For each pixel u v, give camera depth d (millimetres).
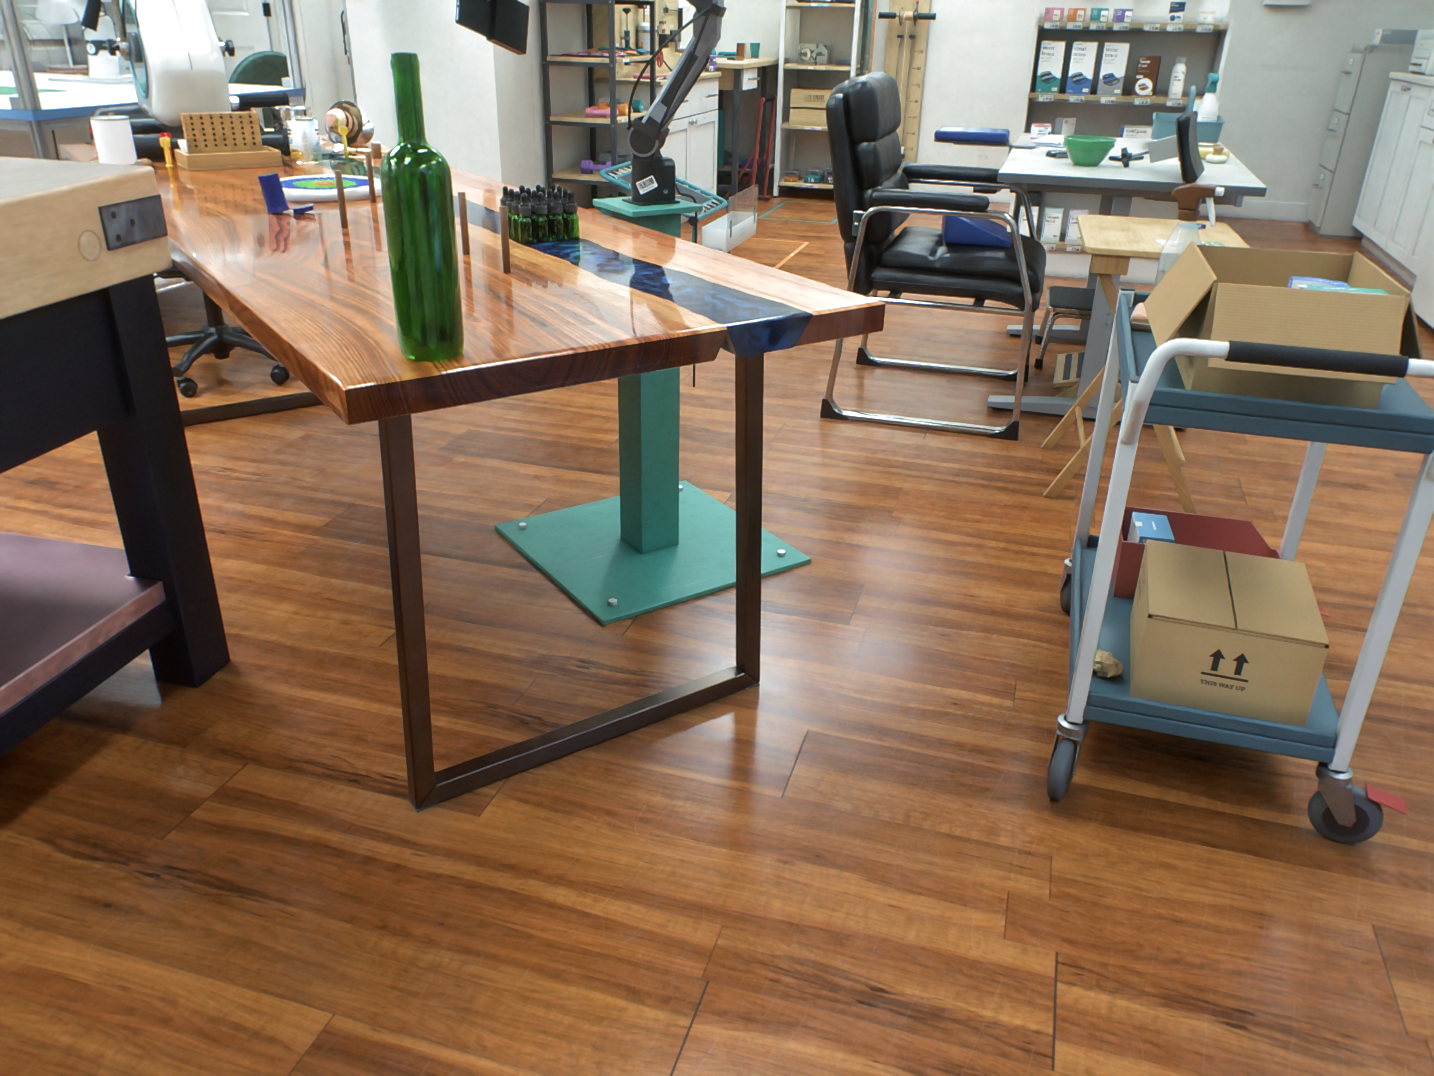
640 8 5753
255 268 1688
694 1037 1344
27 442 1583
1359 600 2404
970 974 1442
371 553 2501
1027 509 2807
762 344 1485
